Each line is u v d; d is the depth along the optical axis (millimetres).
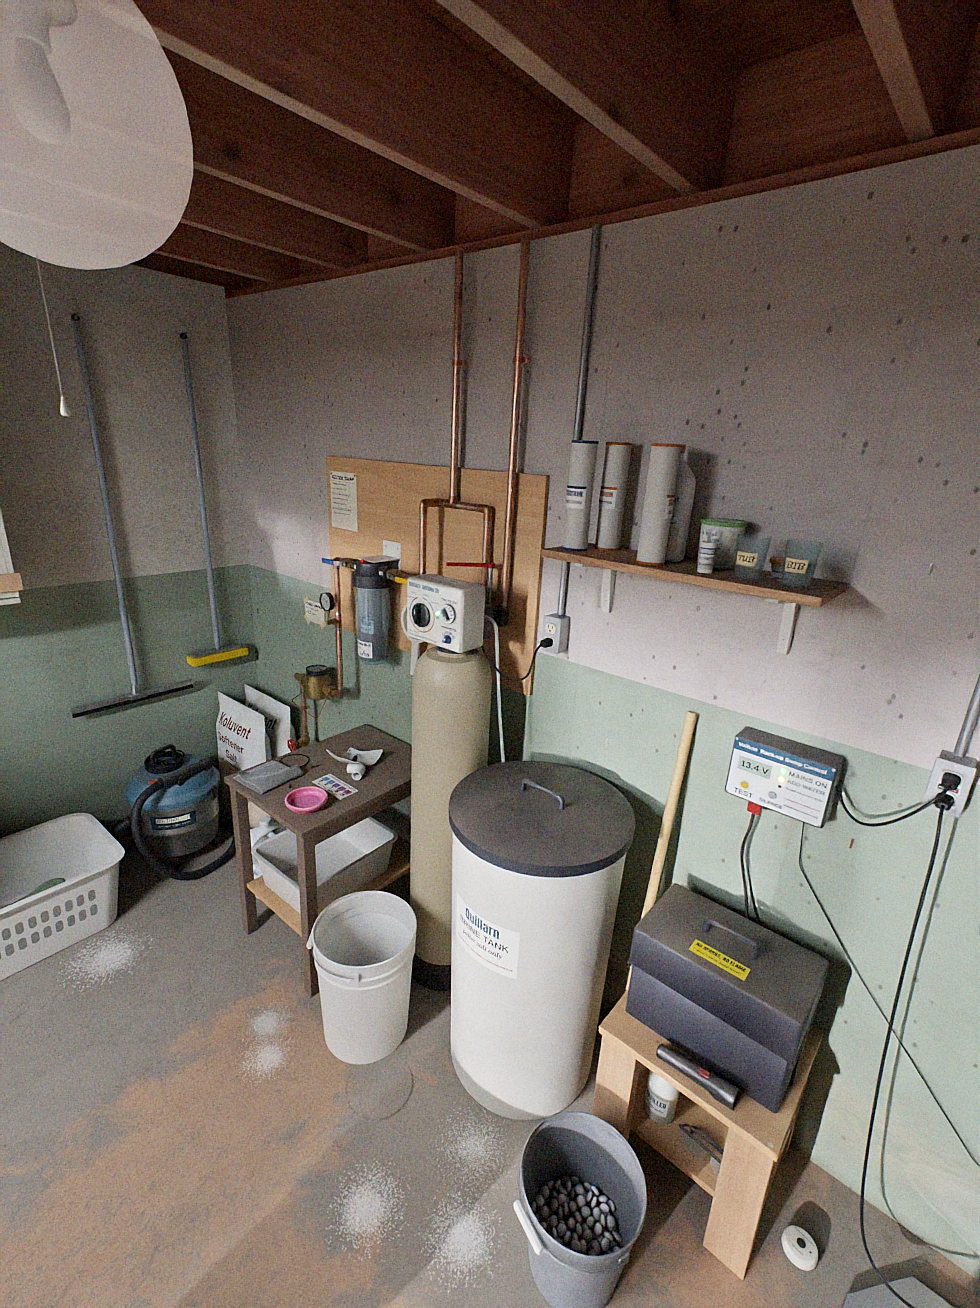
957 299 1063
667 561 1395
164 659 2615
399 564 2097
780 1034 1242
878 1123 1465
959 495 1114
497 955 1480
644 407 1448
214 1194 1467
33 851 2288
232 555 2727
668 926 1435
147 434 2359
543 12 885
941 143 1071
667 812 1572
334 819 1831
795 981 1309
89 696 2431
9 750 2276
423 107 1231
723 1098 1298
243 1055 1781
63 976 2009
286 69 1027
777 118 1295
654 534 1320
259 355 2389
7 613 2169
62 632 2307
